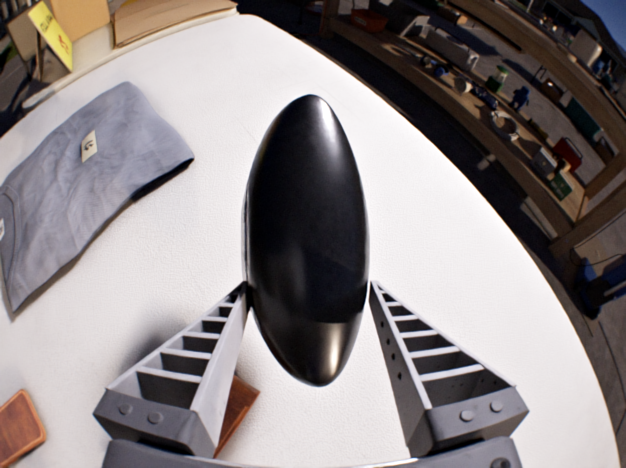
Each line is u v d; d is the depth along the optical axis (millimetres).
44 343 182
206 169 298
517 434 191
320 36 1905
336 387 214
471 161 1430
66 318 201
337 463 181
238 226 271
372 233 283
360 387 215
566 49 677
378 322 132
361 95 389
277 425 194
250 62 407
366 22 1555
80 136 276
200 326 114
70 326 199
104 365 191
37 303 199
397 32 1661
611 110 562
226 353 102
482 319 252
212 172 297
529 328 250
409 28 1632
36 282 194
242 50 426
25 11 708
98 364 190
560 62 705
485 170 1416
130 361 199
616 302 1122
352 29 1625
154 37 470
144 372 78
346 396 211
